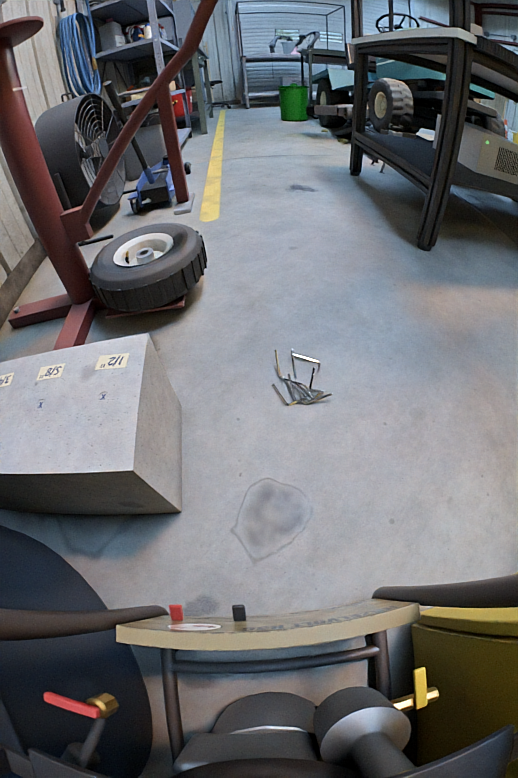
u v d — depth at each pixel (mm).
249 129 2163
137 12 922
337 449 503
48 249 580
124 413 341
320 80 2017
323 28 2816
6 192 715
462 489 437
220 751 128
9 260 796
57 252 591
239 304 724
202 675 308
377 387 567
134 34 1047
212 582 394
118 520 452
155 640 199
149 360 407
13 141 358
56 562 360
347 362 606
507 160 710
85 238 603
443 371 578
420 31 376
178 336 677
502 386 544
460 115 476
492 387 545
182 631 205
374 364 599
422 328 650
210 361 629
